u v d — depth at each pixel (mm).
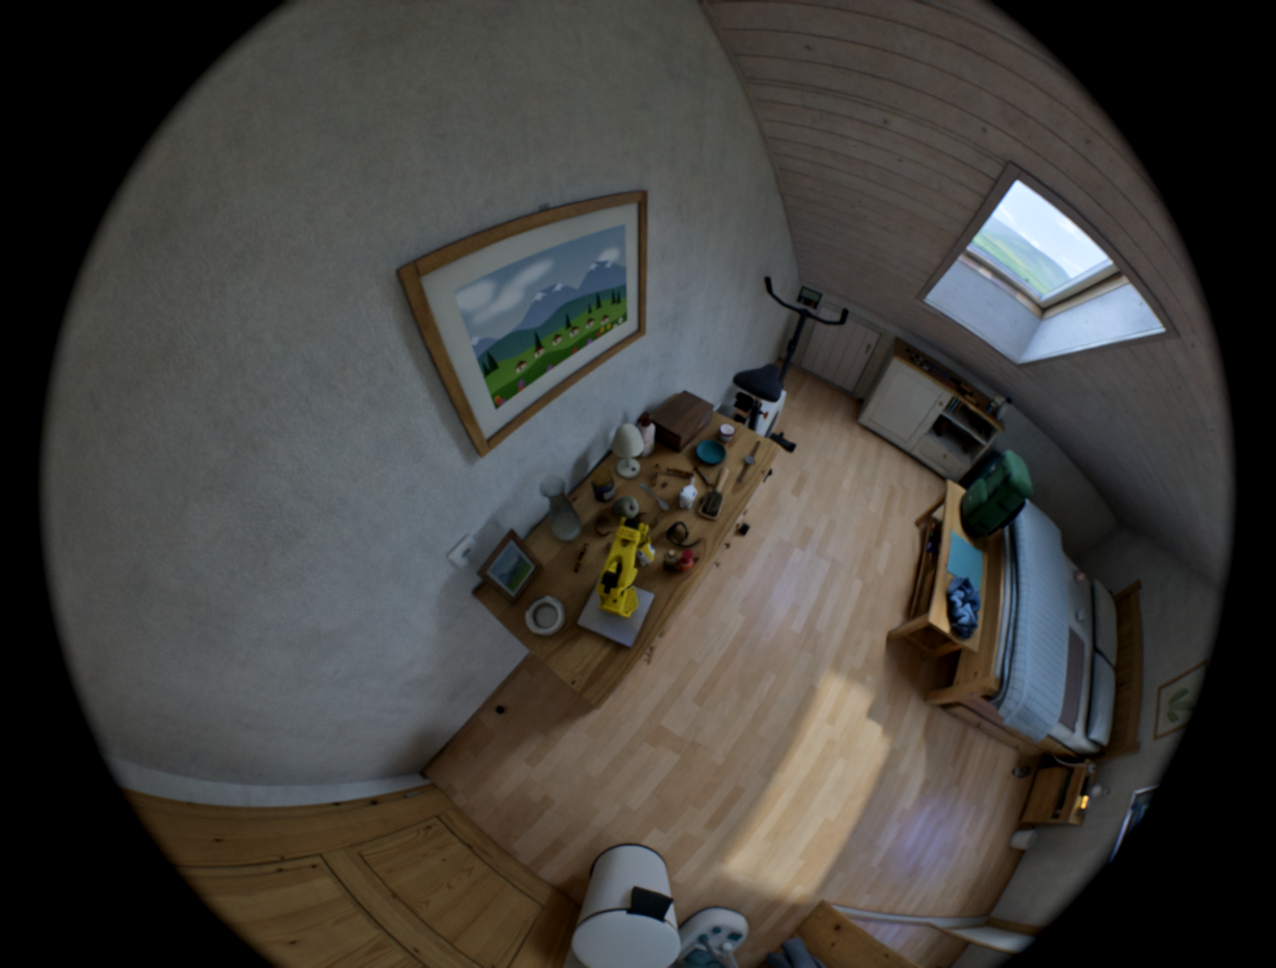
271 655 387
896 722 1297
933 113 288
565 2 161
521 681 1540
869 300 1961
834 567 1885
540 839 1049
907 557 1890
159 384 111
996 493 1222
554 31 214
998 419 1622
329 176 192
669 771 1289
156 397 112
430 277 413
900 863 732
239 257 152
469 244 423
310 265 252
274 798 320
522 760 1299
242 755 275
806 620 1709
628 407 1201
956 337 1525
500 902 595
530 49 227
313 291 277
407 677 837
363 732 716
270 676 385
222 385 210
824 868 854
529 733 1385
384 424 493
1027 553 1094
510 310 582
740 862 961
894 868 722
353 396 417
